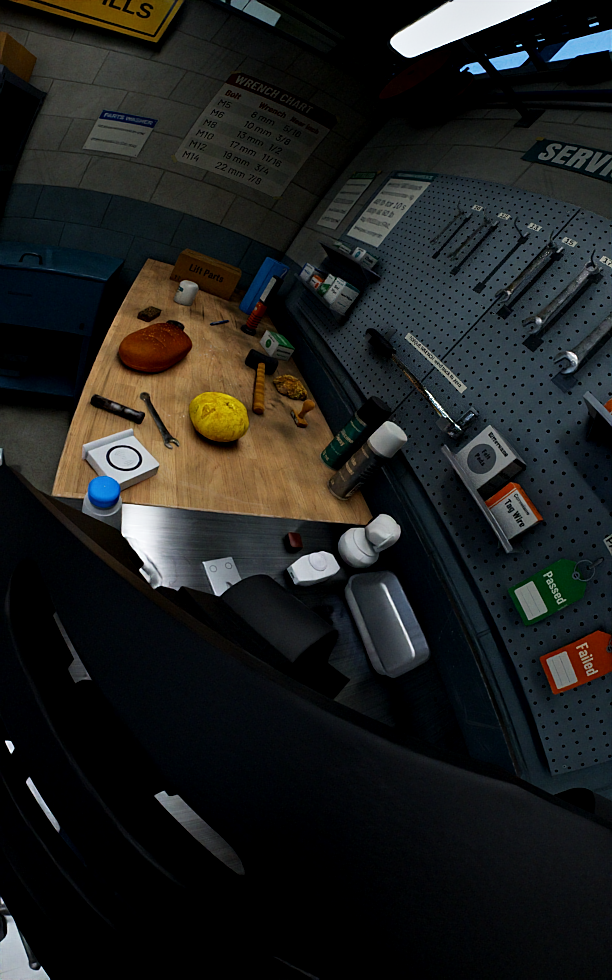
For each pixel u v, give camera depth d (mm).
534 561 441
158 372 688
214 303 1188
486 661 500
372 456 647
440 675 555
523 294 453
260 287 1195
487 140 419
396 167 756
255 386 877
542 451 445
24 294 829
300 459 760
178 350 694
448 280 601
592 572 358
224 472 600
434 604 597
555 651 358
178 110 588
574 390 394
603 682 301
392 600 613
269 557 532
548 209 353
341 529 677
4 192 573
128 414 538
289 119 754
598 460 364
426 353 658
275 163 980
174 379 702
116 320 740
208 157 877
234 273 1192
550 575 390
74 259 938
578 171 255
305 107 694
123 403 568
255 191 1104
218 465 604
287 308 1320
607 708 280
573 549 389
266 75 488
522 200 397
